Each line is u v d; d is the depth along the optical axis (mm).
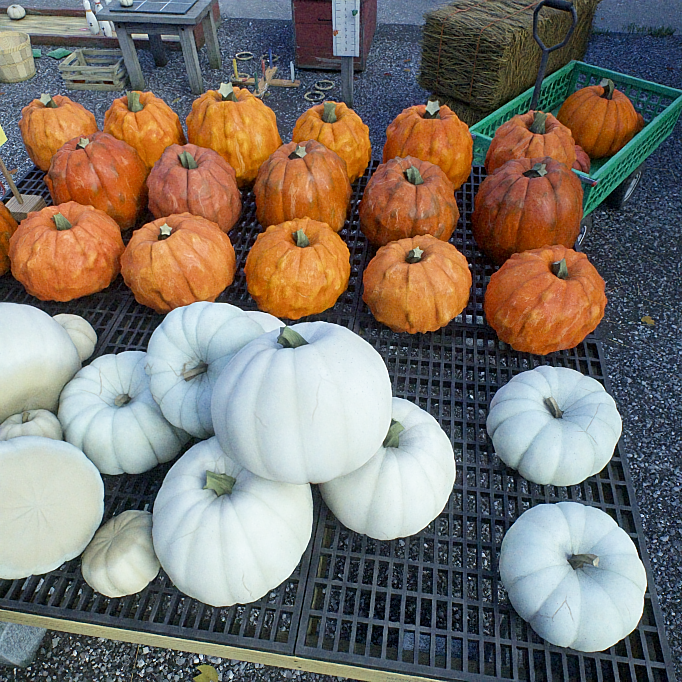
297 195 1373
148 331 1354
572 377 1079
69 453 912
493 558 974
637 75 3957
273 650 884
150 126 1638
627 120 2360
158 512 867
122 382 1090
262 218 1458
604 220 2799
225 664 1492
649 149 2527
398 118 1598
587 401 1043
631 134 2397
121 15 3459
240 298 2452
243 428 734
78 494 904
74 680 1470
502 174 1375
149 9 3483
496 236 1378
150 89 3897
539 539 877
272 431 719
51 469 883
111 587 875
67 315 1273
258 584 836
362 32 3783
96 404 1037
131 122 1631
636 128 2621
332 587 960
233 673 1481
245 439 738
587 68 2766
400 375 1252
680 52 4215
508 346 1306
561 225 1329
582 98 2398
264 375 740
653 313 2358
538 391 1066
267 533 822
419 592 938
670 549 1686
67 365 1080
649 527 1733
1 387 984
